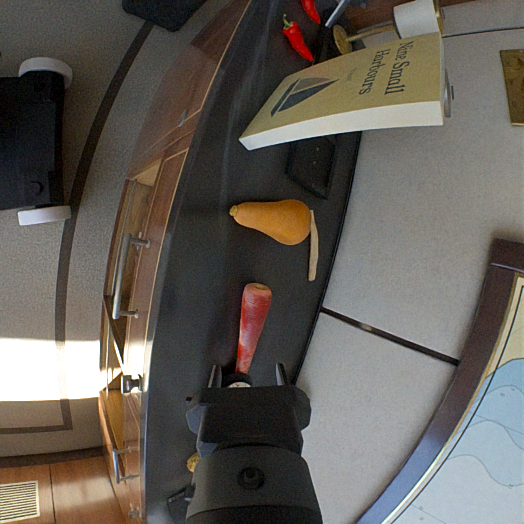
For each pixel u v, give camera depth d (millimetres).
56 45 477
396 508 257
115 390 878
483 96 266
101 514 559
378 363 390
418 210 373
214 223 283
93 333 894
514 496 134
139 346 337
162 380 276
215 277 303
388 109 138
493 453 187
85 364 879
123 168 846
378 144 442
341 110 167
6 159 430
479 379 234
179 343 285
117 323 623
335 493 373
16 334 639
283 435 145
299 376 515
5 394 594
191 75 394
